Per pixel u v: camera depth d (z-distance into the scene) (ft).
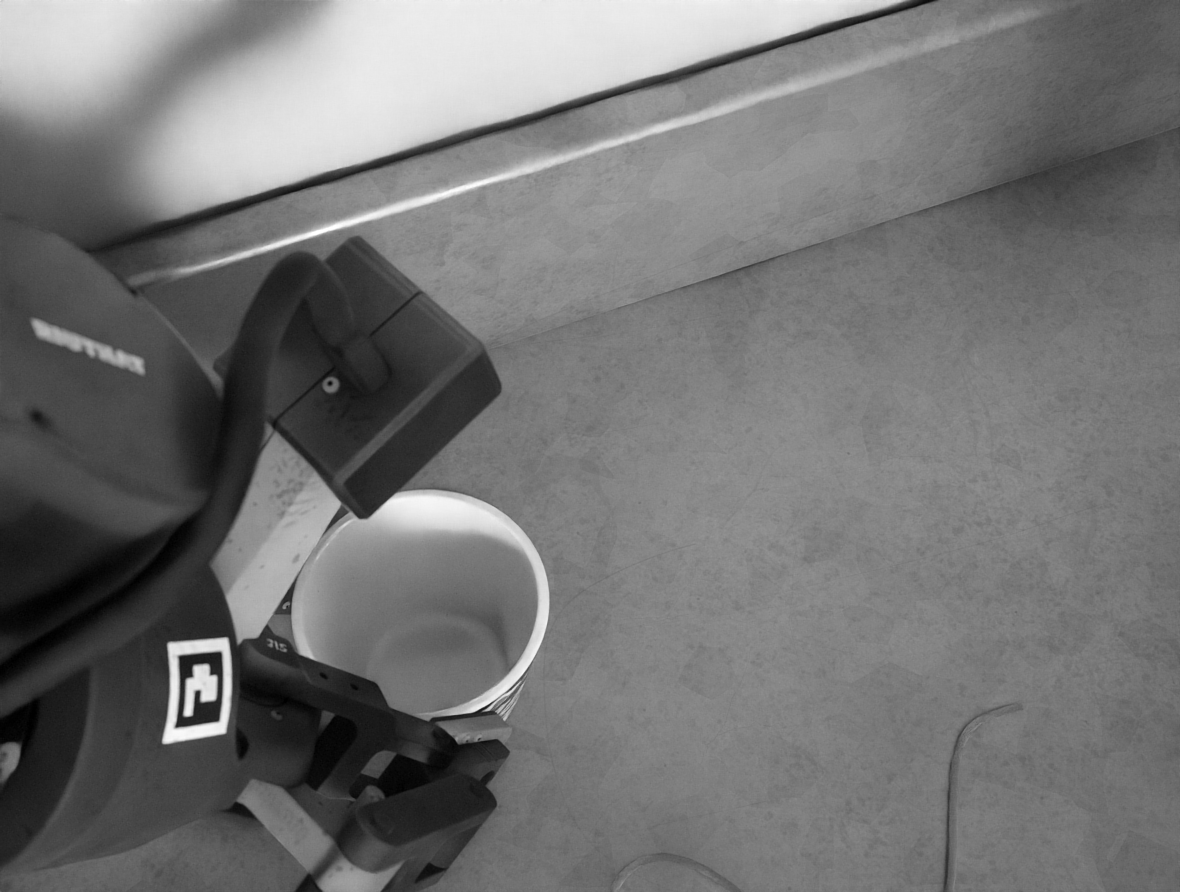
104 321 0.832
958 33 1.647
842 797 1.546
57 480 0.726
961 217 1.898
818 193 1.785
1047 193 1.915
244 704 1.142
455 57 1.500
